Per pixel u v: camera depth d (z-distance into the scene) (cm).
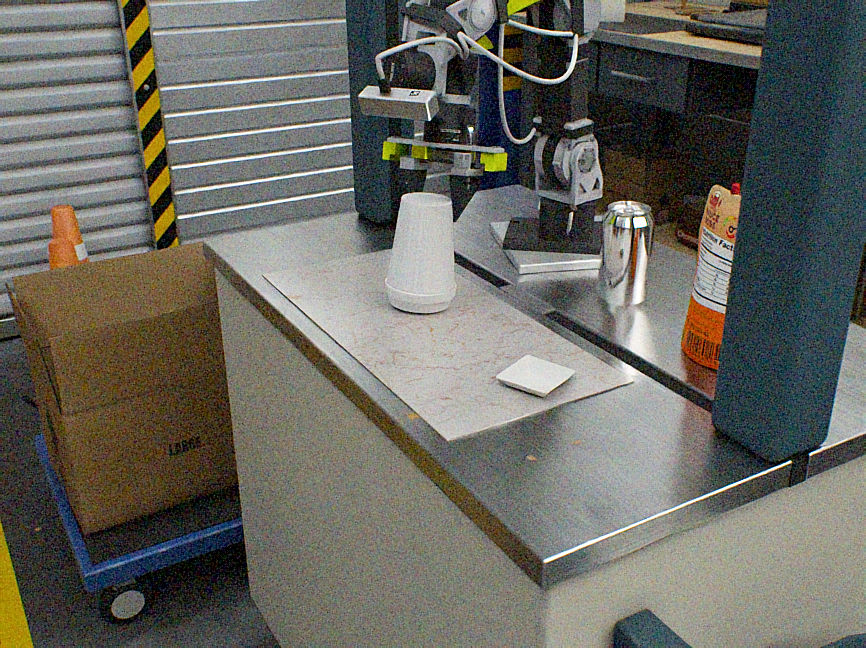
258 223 334.3
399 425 94.5
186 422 183.1
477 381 102.3
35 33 272.9
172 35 296.8
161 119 293.8
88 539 179.1
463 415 95.6
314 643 142.6
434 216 114.1
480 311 119.5
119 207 302.0
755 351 85.5
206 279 209.9
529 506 81.7
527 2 116.5
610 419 95.2
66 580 194.0
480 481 85.3
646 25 297.3
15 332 297.1
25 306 191.1
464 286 127.2
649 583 85.2
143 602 181.5
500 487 84.4
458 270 133.3
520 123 348.3
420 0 113.7
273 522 148.6
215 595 189.3
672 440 91.5
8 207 284.4
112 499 180.4
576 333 114.9
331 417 114.5
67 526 183.4
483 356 107.9
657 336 113.0
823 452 90.3
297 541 139.0
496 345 110.5
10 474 229.6
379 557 110.3
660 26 294.7
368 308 120.6
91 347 166.6
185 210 319.0
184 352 177.0
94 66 282.5
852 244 80.7
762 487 87.2
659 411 96.7
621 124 404.4
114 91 287.8
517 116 355.2
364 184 151.2
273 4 309.4
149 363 174.1
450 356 107.9
